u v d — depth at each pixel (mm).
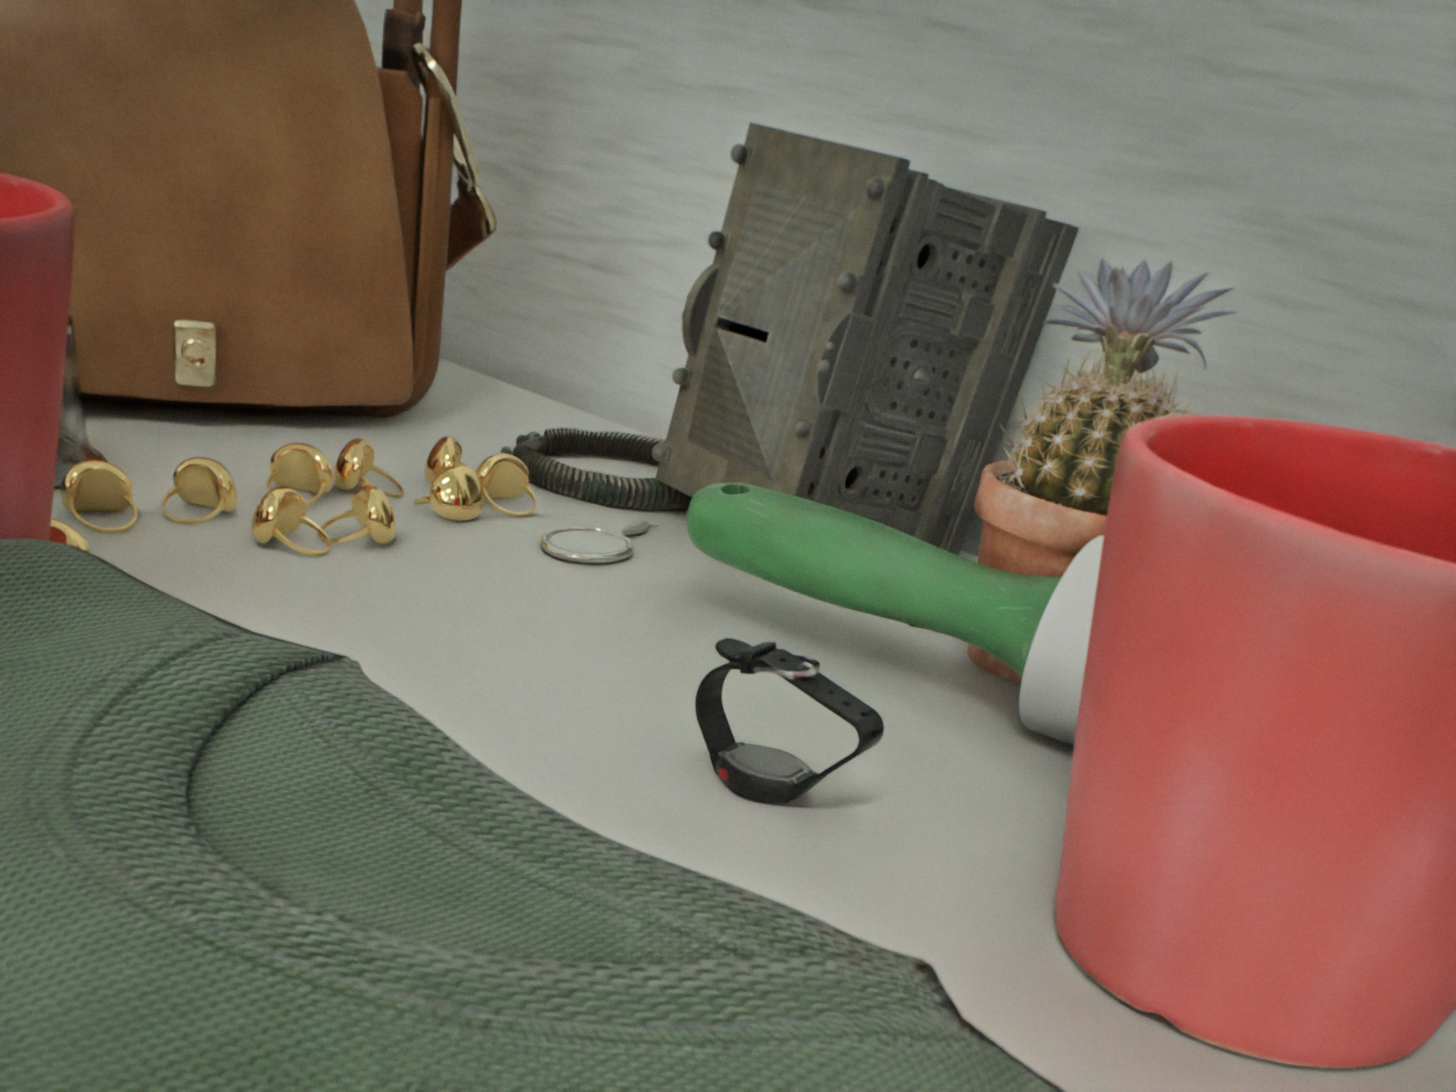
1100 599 281
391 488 526
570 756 362
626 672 412
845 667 438
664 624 448
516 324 709
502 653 411
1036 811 371
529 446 561
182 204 515
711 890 252
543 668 406
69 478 447
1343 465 307
